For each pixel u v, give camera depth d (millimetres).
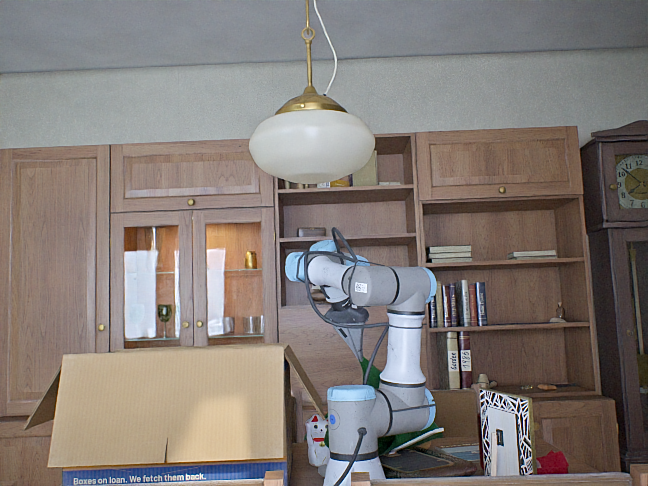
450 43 3397
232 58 3486
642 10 3097
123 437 1198
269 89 3540
